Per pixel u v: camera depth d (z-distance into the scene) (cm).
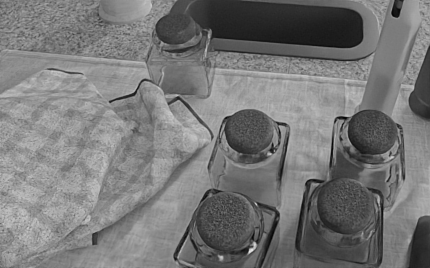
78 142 35.6
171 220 34.8
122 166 37.1
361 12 54.5
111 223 32.8
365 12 54.6
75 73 45.3
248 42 50.2
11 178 31.0
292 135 40.9
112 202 33.6
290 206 35.8
